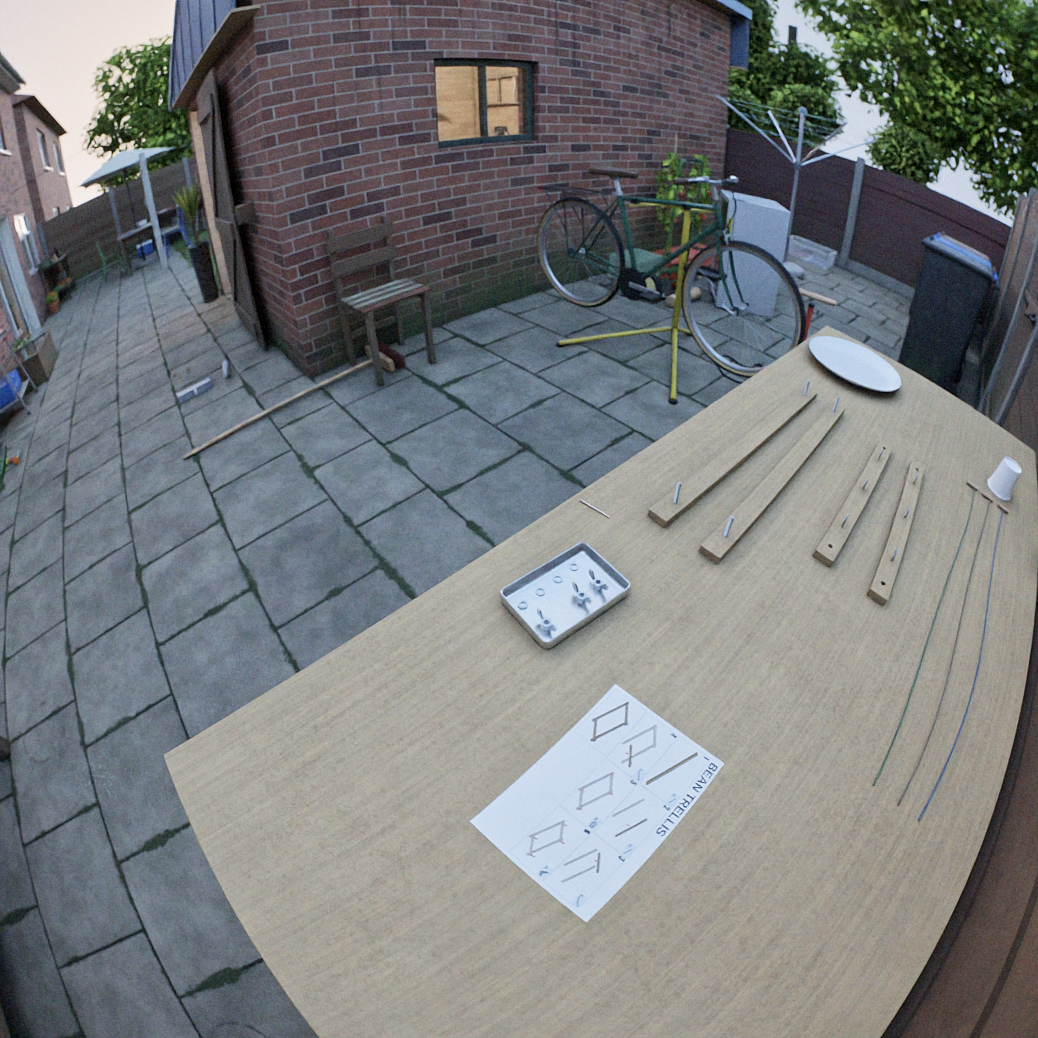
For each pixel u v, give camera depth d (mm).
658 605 593
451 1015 267
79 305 5570
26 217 4863
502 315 3245
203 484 2082
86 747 1113
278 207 2044
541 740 477
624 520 697
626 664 538
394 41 1811
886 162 3837
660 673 527
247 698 1341
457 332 3067
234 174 2382
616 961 305
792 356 1078
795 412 873
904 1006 210
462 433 2280
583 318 3194
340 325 2686
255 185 2136
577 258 2724
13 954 481
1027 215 1940
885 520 679
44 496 2071
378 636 569
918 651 504
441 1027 257
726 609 583
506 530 1848
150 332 3760
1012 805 315
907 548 634
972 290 2036
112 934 686
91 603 1556
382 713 498
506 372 2673
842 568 616
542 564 645
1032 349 1208
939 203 3373
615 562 644
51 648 1372
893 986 217
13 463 2366
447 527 1863
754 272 3145
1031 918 158
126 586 1633
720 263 2060
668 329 2867
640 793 429
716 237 1997
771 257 1885
